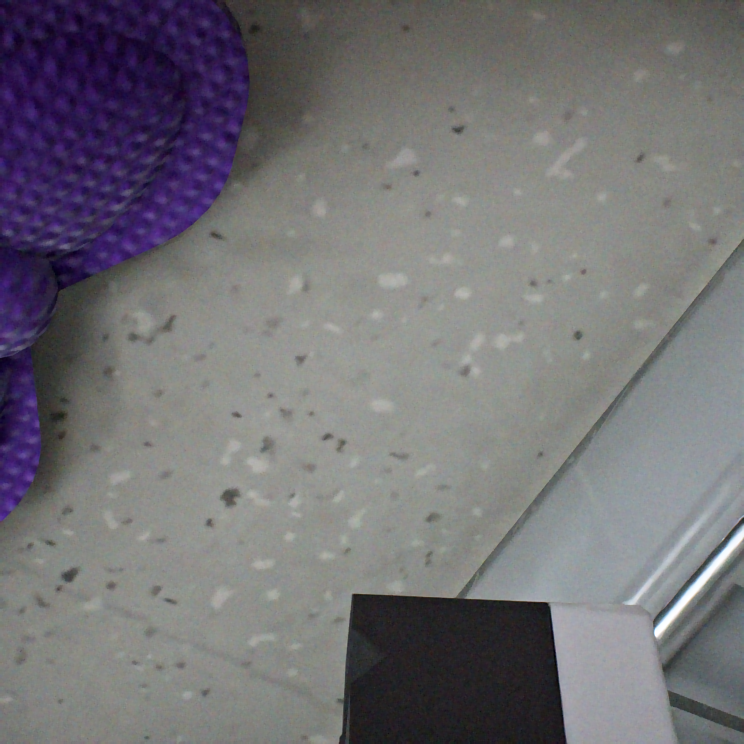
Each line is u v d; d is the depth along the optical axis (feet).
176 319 0.518
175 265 0.509
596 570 0.524
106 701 0.589
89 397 0.526
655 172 0.523
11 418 0.502
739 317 0.513
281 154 0.497
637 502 0.520
